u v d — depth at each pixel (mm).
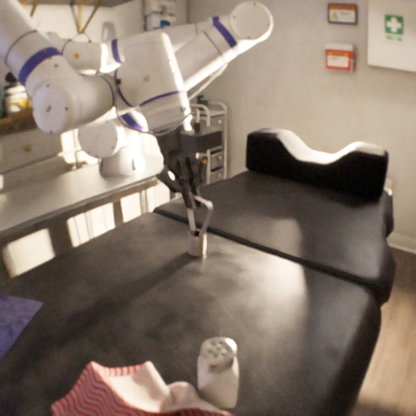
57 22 1483
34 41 458
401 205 1801
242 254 676
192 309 507
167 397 334
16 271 1216
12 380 338
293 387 364
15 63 458
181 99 584
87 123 535
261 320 481
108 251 677
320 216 822
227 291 550
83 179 1173
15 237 830
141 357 409
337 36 1694
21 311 474
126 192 1132
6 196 1024
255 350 424
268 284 569
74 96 463
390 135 1712
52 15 1440
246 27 843
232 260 649
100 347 421
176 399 334
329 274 605
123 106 612
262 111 2228
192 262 637
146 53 544
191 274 598
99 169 1214
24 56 452
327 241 709
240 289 555
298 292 545
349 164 943
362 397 925
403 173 1732
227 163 2584
